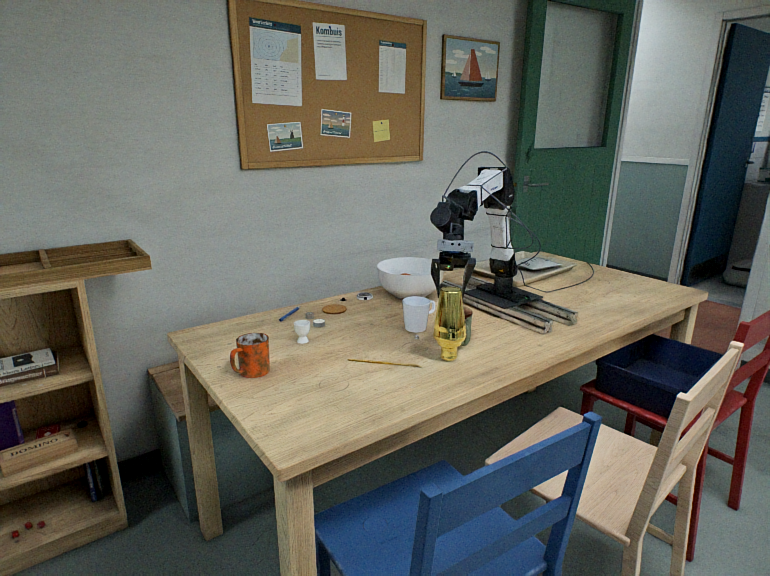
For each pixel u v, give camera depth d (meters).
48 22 1.547
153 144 1.801
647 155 4.330
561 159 2.973
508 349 1.462
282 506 1.030
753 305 2.810
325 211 2.282
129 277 1.863
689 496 1.449
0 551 1.597
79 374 1.597
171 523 1.818
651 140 4.282
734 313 3.860
